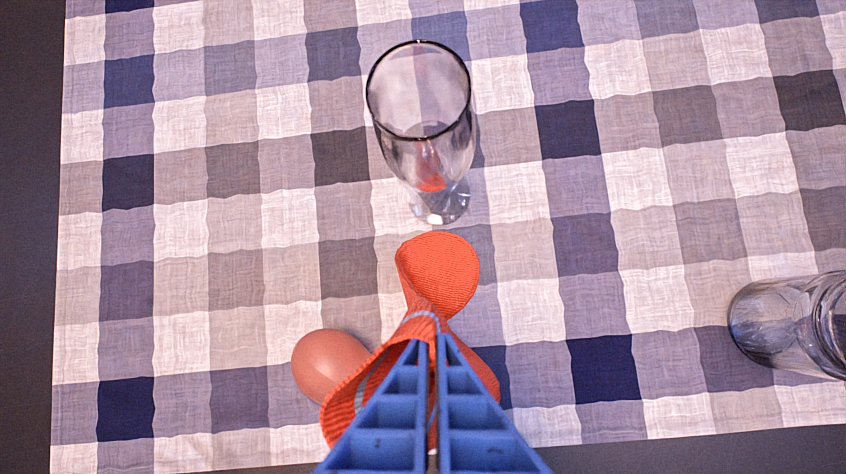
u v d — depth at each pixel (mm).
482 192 445
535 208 439
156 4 508
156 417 437
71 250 471
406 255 430
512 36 468
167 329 450
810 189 421
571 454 404
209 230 462
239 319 445
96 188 479
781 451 391
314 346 381
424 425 130
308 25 488
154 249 464
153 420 437
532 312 424
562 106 452
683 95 444
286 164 466
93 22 511
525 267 431
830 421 390
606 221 431
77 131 491
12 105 504
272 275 450
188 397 438
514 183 444
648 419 402
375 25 482
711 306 412
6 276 473
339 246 449
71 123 493
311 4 492
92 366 450
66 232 474
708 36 451
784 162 426
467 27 473
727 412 398
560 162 444
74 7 516
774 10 449
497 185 445
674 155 436
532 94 456
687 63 448
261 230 458
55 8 519
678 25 455
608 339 415
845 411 390
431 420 191
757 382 399
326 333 392
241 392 434
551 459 404
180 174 474
